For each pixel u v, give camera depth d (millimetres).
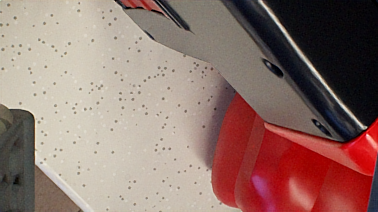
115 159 344
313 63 160
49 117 329
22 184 85
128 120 342
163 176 355
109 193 347
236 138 325
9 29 314
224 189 333
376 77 166
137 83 339
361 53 164
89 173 342
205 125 356
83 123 335
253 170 309
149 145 349
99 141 340
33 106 325
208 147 359
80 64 328
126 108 340
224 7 154
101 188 345
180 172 357
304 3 153
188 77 347
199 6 170
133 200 352
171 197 359
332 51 160
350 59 163
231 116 332
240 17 153
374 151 170
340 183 306
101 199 347
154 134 348
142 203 354
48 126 330
